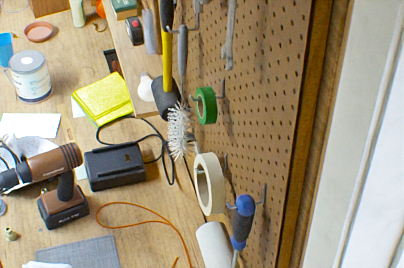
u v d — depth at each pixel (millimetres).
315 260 811
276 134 829
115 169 1693
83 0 2306
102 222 1652
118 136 1854
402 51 524
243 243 1013
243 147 1017
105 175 1693
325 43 670
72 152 1516
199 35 1166
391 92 558
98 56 2094
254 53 851
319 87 718
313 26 648
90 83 2007
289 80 737
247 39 869
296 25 678
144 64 1760
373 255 765
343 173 670
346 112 624
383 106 576
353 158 641
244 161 1027
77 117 1907
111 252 1586
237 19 896
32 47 2130
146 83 1627
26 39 2159
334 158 677
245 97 942
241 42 901
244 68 914
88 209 1649
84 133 1863
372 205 683
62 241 1613
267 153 888
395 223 724
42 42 2147
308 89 713
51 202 1610
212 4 1019
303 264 862
